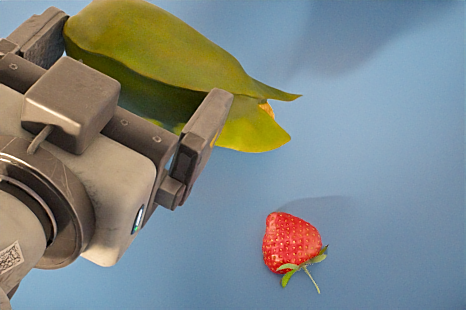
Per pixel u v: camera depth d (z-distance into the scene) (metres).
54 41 0.495
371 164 0.592
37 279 0.561
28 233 0.393
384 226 0.577
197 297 0.559
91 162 0.414
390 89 0.611
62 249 0.419
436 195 0.585
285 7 0.631
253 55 0.617
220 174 0.587
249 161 0.591
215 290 0.561
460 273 0.568
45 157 0.399
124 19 0.477
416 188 0.587
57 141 0.412
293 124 0.600
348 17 0.629
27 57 0.471
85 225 0.408
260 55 0.617
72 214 0.402
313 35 0.624
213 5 0.630
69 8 0.627
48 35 0.483
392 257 0.570
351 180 0.588
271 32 0.624
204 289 0.561
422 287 0.564
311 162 0.591
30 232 0.394
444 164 0.593
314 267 0.567
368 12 0.631
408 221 0.579
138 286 0.561
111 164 0.416
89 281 0.561
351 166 0.591
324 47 0.621
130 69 0.477
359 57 0.619
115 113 0.440
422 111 0.606
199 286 0.561
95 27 0.477
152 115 0.504
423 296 0.562
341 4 0.633
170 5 0.629
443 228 0.578
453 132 0.601
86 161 0.413
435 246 0.573
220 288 0.561
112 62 0.476
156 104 0.497
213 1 0.631
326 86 0.610
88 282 0.561
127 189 0.409
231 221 0.576
